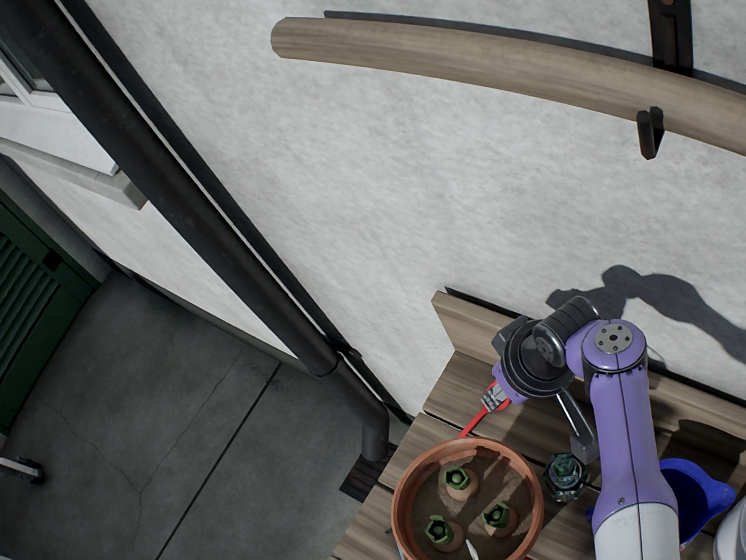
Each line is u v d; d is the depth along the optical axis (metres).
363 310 1.022
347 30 0.368
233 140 0.720
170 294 2.113
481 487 0.630
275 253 1.018
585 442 0.519
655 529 0.314
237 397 1.968
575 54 0.294
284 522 1.697
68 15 0.640
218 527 1.751
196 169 0.878
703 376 0.573
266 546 1.674
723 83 0.284
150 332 2.242
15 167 1.896
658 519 0.318
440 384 0.827
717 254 0.410
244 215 0.939
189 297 1.944
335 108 0.543
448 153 0.511
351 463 1.730
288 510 1.713
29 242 2.128
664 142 0.355
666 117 0.271
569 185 0.455
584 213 0.474
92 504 1.935
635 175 0.399
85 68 0.636
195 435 1.946
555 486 0.648
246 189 0.839
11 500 2.069
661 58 0.295
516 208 0.525
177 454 1.930
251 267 0.992
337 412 1.827
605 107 0.291
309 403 1.873
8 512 2.043
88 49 0.639
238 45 0.529
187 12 0.518
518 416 0.768
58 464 2.077
